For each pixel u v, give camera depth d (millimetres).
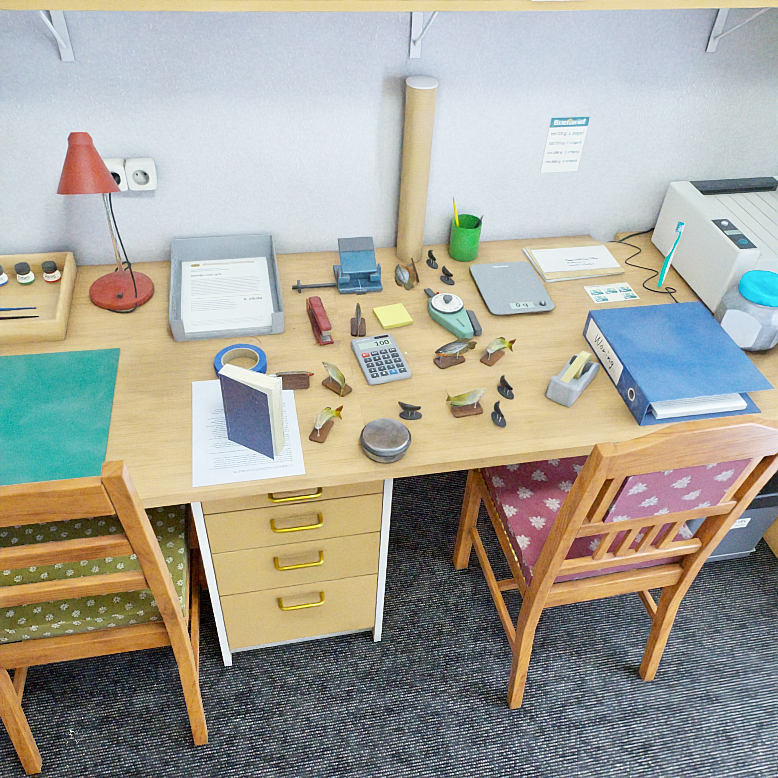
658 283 1952
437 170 1914
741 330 1719
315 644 1969
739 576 2203
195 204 1844
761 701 1923
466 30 1693
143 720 1803
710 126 1990
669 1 1436
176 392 1566
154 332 1710
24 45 1539
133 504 1107
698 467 1329
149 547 1222
